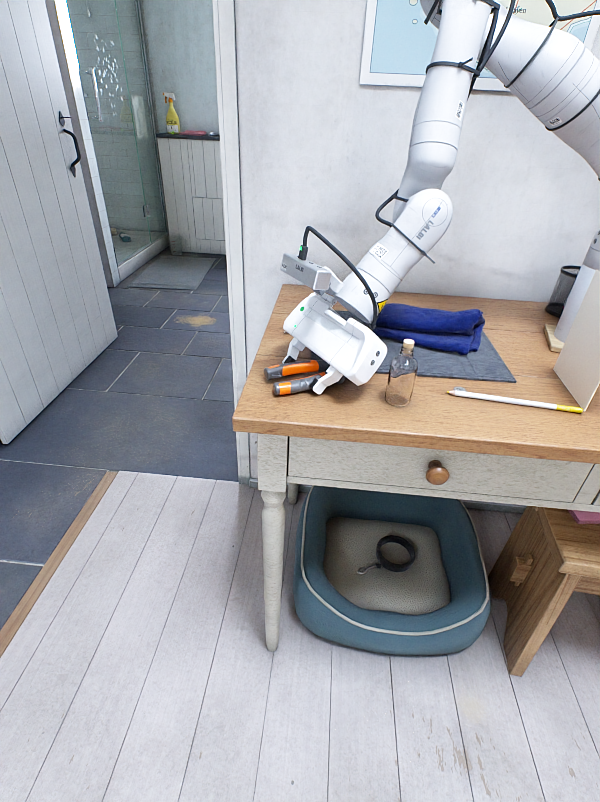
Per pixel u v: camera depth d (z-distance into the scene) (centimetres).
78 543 129.2
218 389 202.6
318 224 101.2
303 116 89.6
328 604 100.5
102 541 130.2
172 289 308.8
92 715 93.3
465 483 67.8
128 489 148.1
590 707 98.6
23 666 100.8
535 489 67.2
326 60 84.1
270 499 74.2
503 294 106.5
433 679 102.1
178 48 322.6
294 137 91.8
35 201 166.9
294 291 103.8
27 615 110.7
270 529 78.5
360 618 103.1
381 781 86.1
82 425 176.0
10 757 86.8
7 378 160.1
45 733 90.3
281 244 104.6
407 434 59.6
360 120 89.1
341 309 95.5
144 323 259.4
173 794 83.2
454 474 67.0
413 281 106.7
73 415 181.3
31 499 142.6
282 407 63.3
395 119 88.4
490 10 56.4
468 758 89.8
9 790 82.7
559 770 88.8
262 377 70.1
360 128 89.9
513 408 65.6
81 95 250.2
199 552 128.4
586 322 67.5
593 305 66.1
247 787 84.5
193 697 96.9
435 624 101.7
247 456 144.6
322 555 111.8
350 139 91.1
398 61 82.8
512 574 102.1
